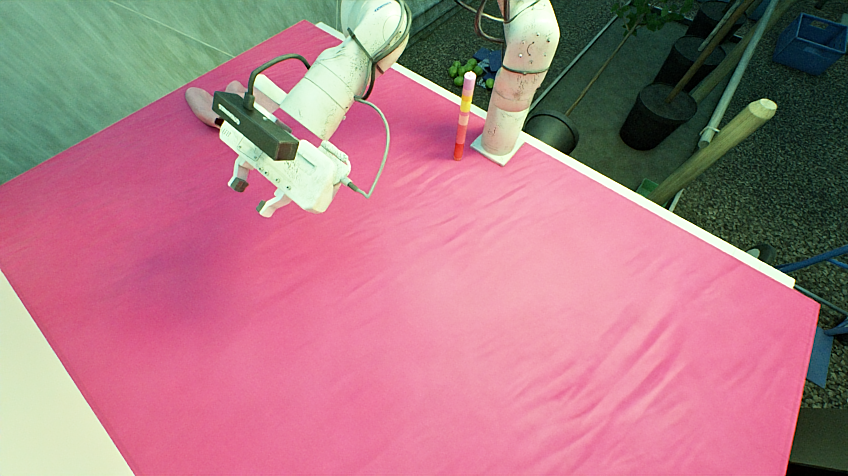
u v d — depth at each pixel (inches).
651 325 24.80
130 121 34.27
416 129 34.43
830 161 73.29
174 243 27.46
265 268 26.51
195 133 33.60
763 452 20.96
